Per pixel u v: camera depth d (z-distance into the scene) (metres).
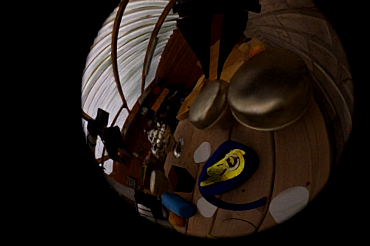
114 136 0.114
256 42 0.362
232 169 0.087
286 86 0.054
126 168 0.941
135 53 0.940
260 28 0.397
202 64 0.091
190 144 0.276
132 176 0.941
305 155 0.052
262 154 0.105
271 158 0.091
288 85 0.053
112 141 0.096
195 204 0.093
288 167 0.062
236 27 0.053
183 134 0.372
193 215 0.061
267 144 0.110
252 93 0.079
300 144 0.068
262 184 0.070
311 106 0.077
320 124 0.053
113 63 0.419
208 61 0.103
